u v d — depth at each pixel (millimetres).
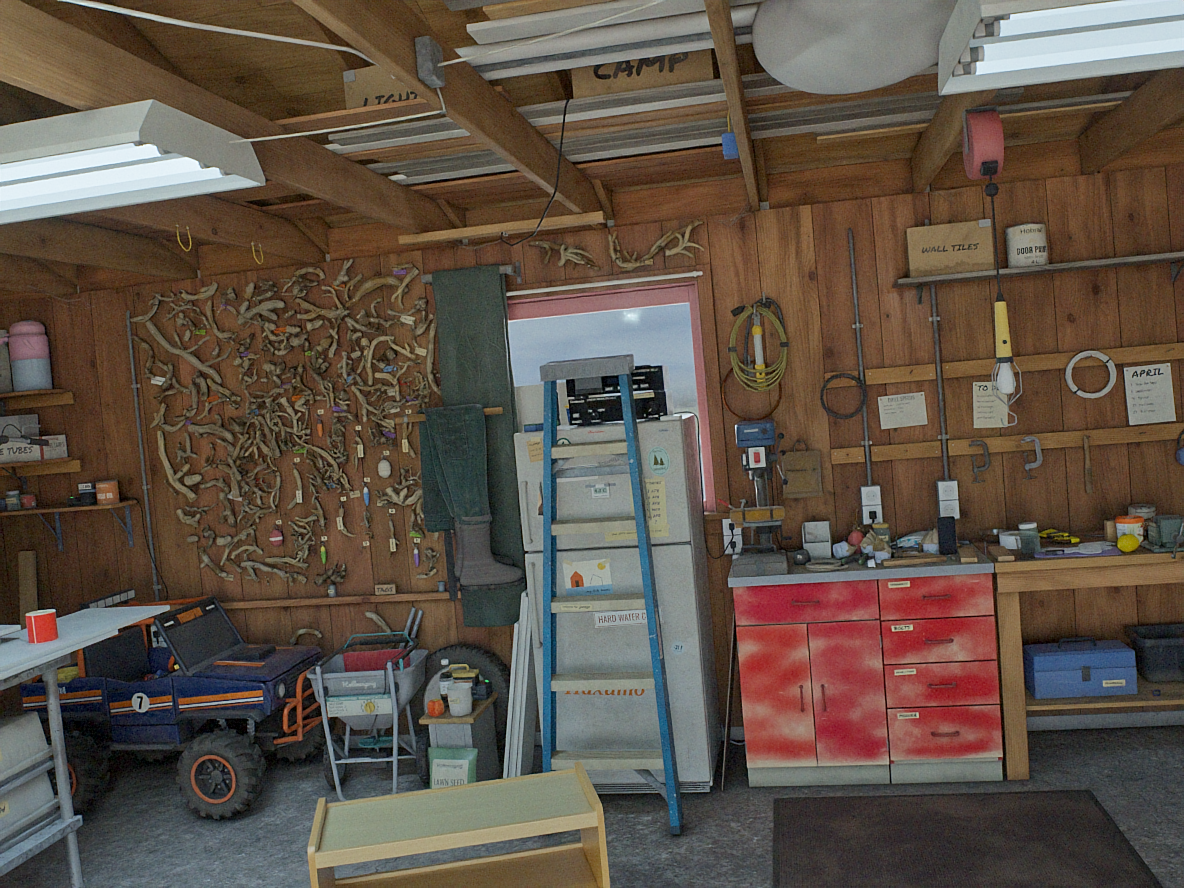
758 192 4888
